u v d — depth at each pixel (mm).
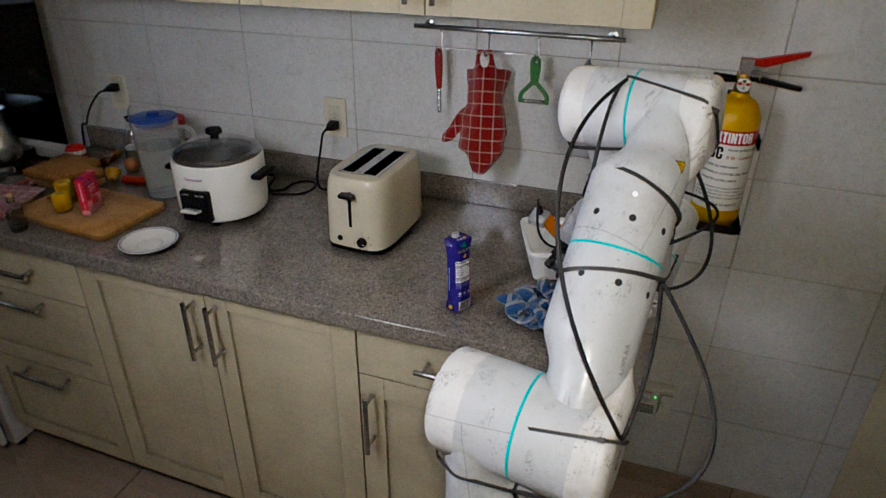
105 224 1617
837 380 1663
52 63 2115
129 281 1564
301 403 1555
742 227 1573
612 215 666
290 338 1466
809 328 1627
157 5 1871
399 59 1687
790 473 1837
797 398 1725
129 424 1854
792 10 1334
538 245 1548
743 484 1911
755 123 1356
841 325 1595
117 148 2156
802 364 1678
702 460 1923
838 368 1647
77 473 2043
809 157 1449
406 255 1519
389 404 1451
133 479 2025
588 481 597
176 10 1857
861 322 1574
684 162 688
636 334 652
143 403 1794
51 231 1619
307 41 1756
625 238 656
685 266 1669
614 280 648
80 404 1916
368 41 1696
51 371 1876
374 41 1690
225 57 1870
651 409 1859
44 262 1650
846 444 1735
